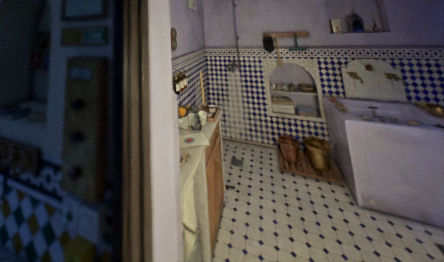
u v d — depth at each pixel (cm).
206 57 314.0
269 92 272.5
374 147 173.7
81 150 58.7
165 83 84.5
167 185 77.4
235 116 285.9
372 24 253.0
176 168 85.8
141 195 57.9
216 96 300.2
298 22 273.9
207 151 150.4
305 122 252.0
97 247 57.1
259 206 177.8
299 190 193.3
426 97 212.5
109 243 55.8
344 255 137.5
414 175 162.1
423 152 161.8
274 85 277.8
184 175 111.2
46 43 105.1
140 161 59.7
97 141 57.2
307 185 198.9
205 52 315.8
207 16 327.5
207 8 329.3
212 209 149.9
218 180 172.5
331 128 228.5
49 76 74.7
